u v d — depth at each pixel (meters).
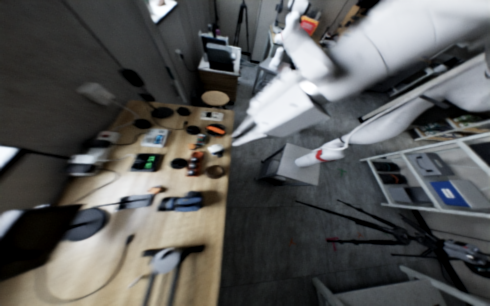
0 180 0.320
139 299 0.351
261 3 1.889
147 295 0.325
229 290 0.978
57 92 0.414
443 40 0.091
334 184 1.614
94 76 0.516
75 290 0.339
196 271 0.398
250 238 1.169
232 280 1.009
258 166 1.552
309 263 1.153
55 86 0.408
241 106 2.032
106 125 0.583
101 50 0.534
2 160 0.324
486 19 0.080
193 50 1.585
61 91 0.423
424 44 0.093
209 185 0.534
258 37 2.319
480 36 2.306
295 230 1.269
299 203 1.413
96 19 0.505
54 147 0.418
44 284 0.335
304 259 1.162
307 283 1.081
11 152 0.336
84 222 0.401
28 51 0.350
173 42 1.098
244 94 2.196
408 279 1.229
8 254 0.252
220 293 0.962
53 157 0.418
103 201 0.445
